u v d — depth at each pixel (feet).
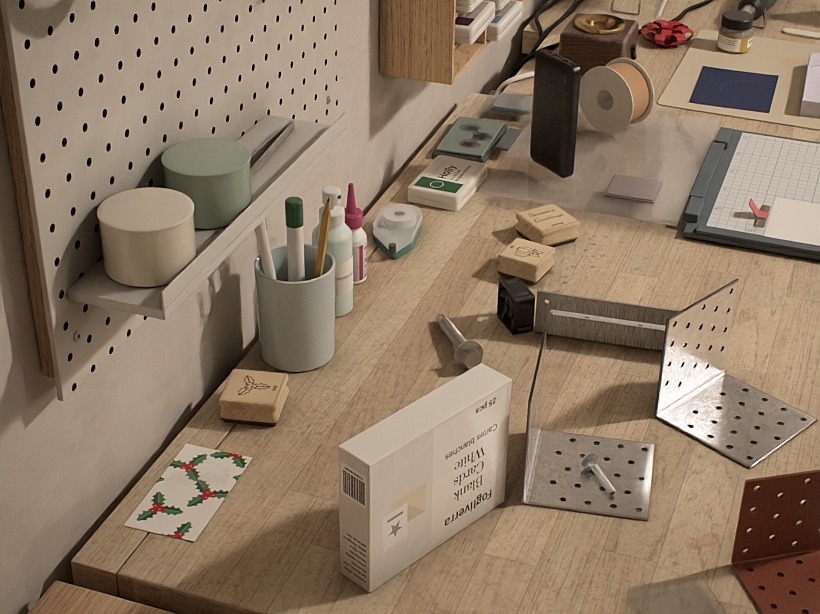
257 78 3.850
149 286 3.112
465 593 3.334
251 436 3.852
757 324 4.400
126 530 3.508
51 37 2.862
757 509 3.354
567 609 3.294
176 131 3.458
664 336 3.820
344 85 4.708
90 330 3.242
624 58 5.458
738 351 4.264
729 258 4.762
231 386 3.918
